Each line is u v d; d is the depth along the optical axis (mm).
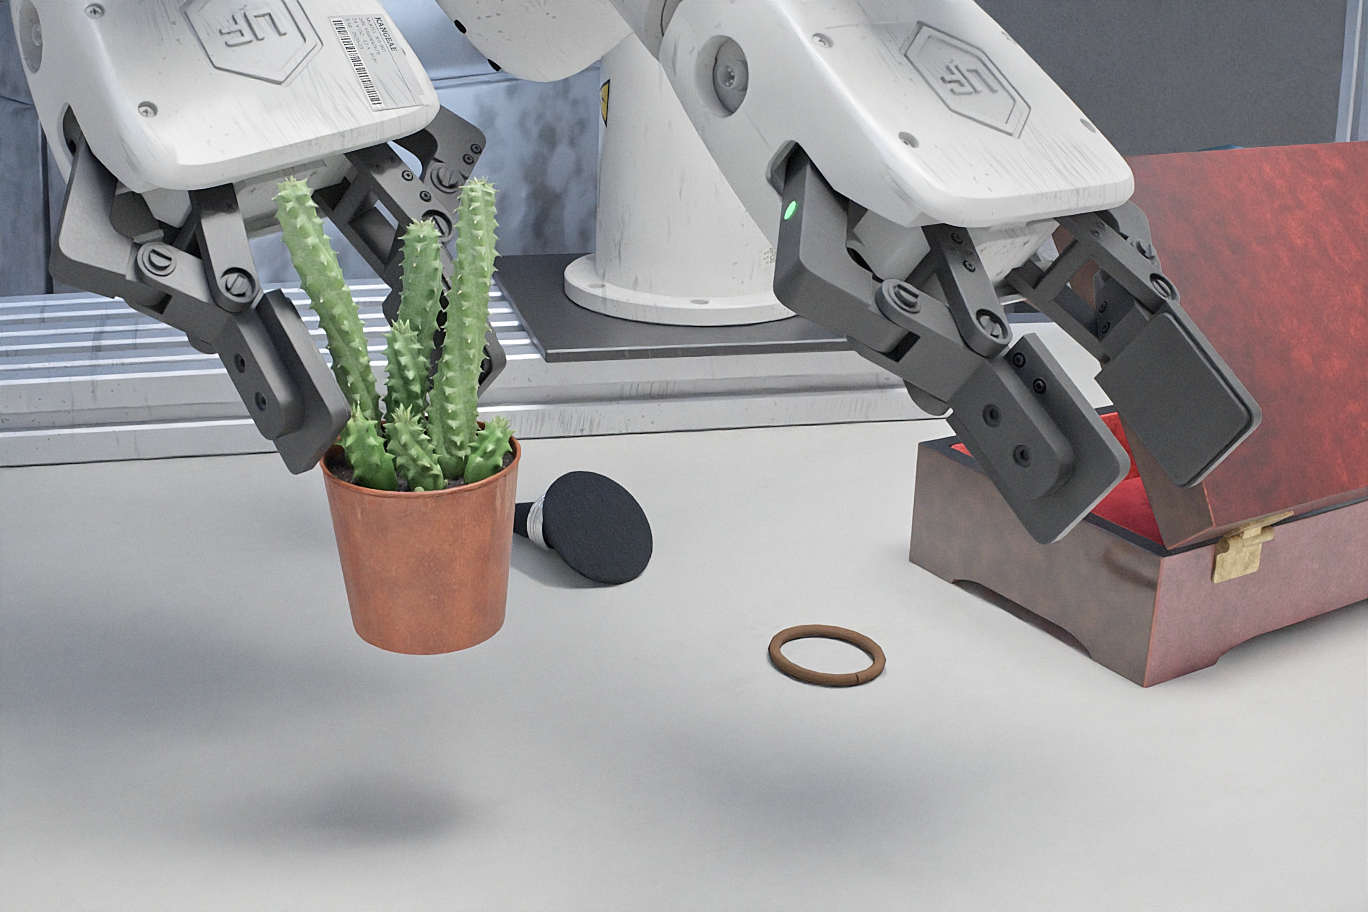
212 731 612
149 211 528
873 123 455
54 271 484
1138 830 574
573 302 942
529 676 662
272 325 493
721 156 489
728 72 489
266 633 684
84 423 841
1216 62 2557
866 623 713
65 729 607
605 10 617
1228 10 2513
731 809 581
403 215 532
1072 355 1057
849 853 559
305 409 494
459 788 586
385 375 863
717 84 498
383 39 537
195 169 484
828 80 461
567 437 897
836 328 447
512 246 1982
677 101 888
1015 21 3171
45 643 666
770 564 763
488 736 619
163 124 485
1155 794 595
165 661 658
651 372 895
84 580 720
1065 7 2987
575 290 936
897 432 921
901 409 933
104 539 760
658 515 808
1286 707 654
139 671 650
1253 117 2478
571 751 612
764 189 478
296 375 492
